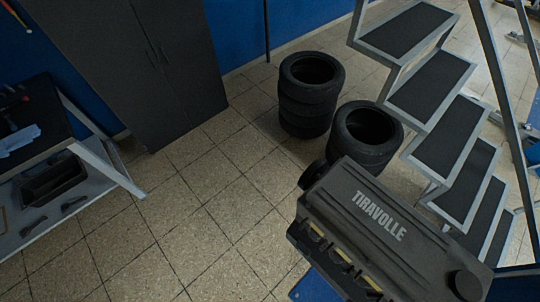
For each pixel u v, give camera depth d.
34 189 1.437
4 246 1.222
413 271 0.403
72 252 1.433
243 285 1.380
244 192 1.759
